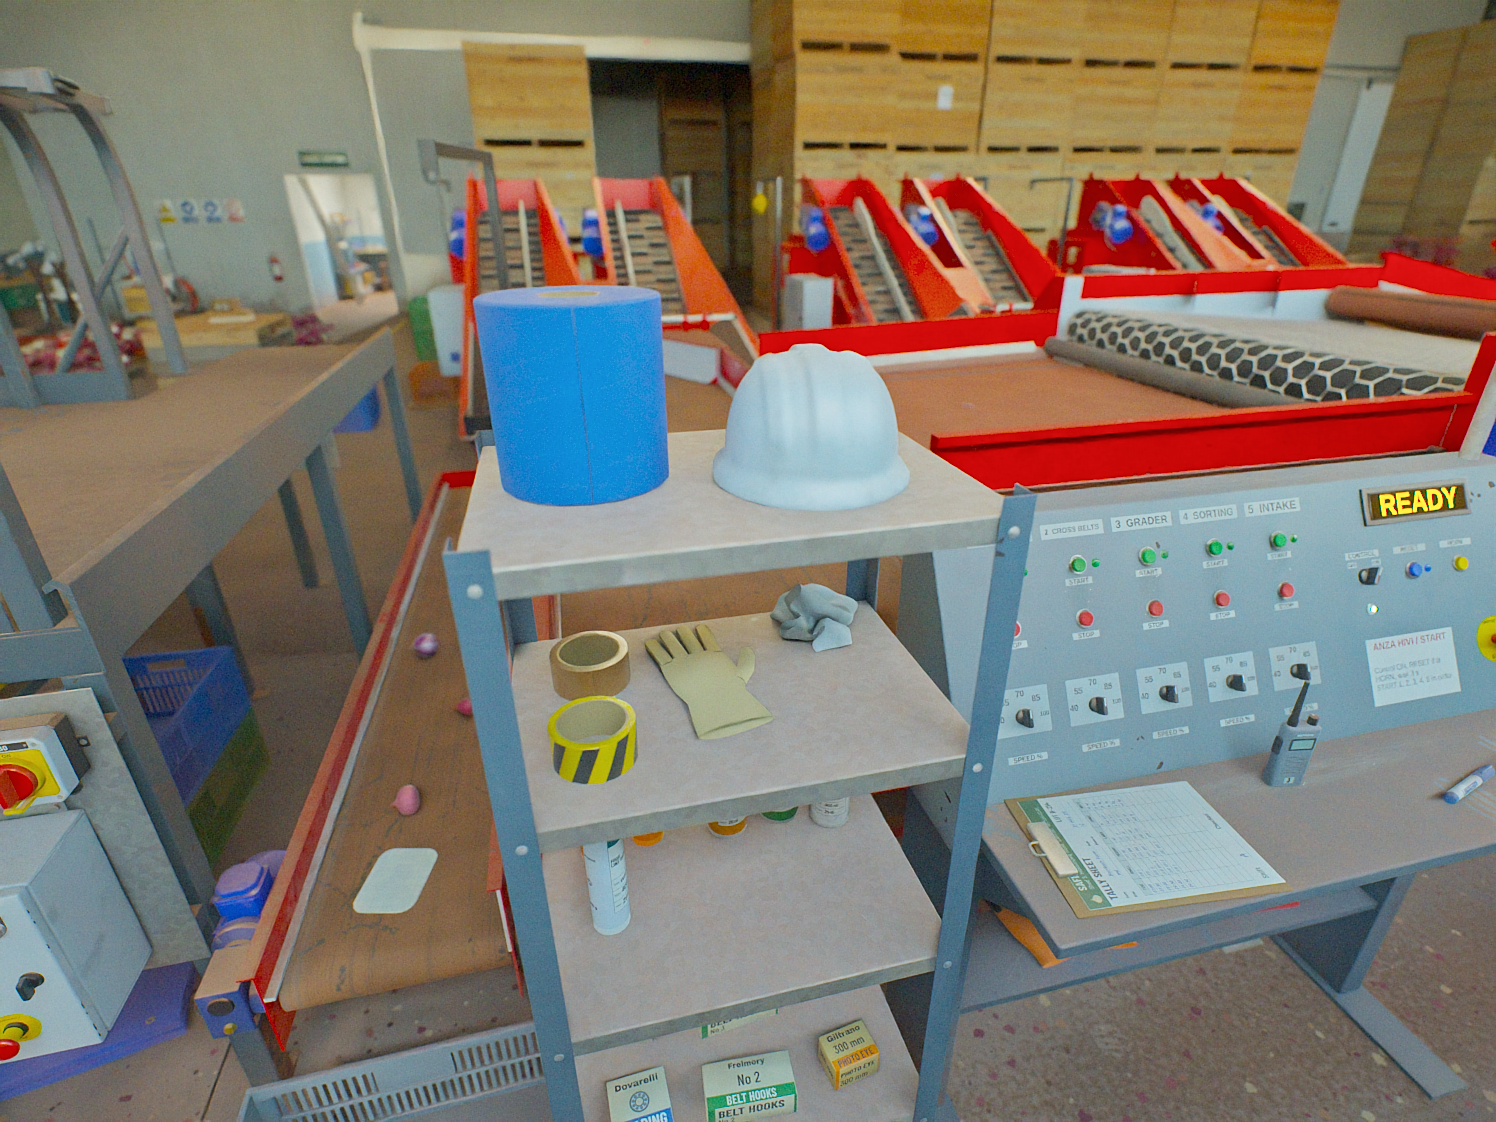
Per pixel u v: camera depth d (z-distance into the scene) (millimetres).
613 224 6642
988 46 11962
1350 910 1737
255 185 13038
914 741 912
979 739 877
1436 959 1974
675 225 6502
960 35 11747
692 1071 1247
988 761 896
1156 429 1974
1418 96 16647
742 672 1017
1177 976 1937
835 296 6713
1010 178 12855
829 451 762
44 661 1190
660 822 819
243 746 2521
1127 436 1967
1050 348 3710
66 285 9821
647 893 1130
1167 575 1306
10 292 10703
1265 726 1328
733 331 5789
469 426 4812
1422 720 1411
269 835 2398
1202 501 1329
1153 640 1292
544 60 10233
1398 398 2044
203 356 7533
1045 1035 1802
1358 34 16534
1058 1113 1648
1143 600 1293
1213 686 1311
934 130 12267
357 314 14148
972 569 1231
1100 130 12852
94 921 1255
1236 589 1333
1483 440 1477
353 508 5004
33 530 1536
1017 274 6853
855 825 1250
